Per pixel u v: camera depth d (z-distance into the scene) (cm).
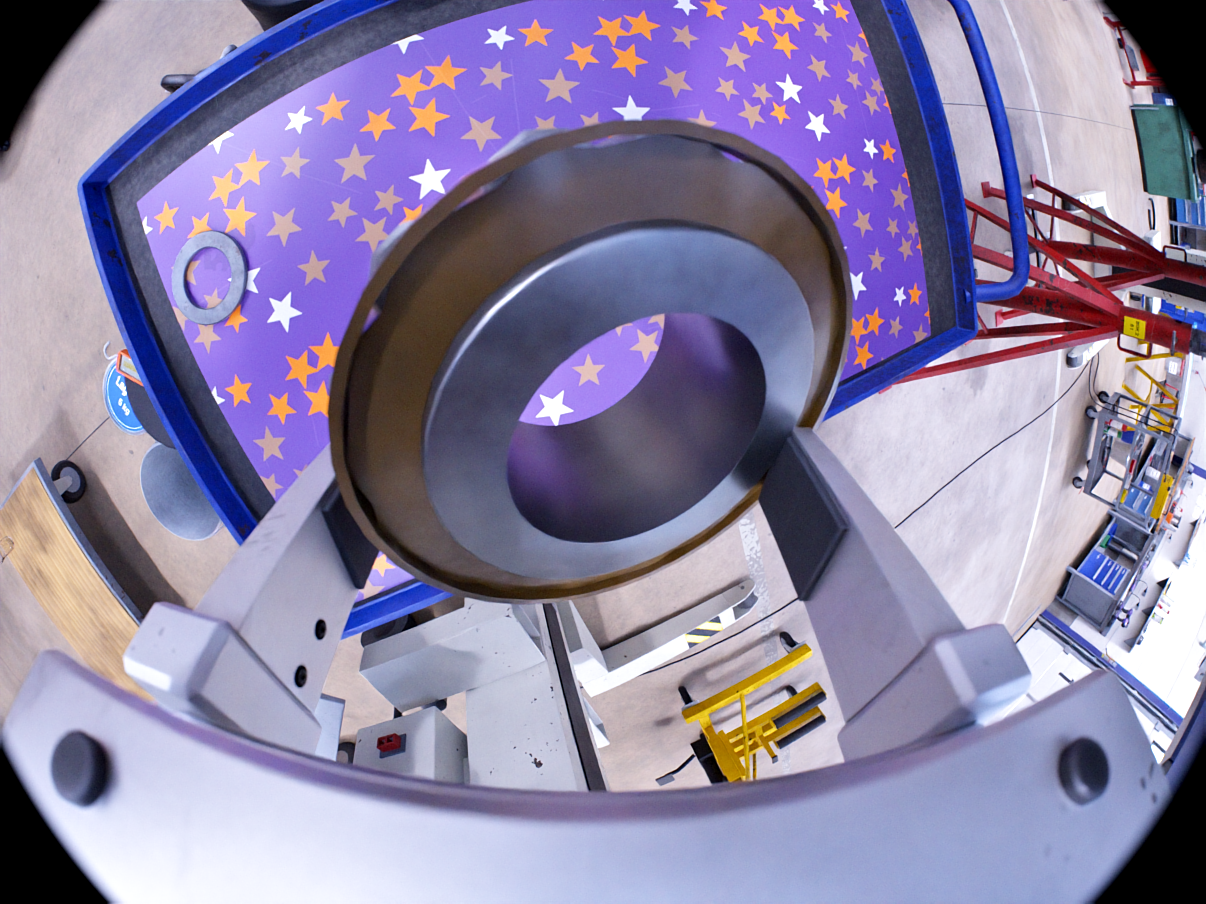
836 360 9.0
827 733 268.7
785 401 8.5
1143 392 313.0
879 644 5.8
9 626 87.2
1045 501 260.4
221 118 21.7
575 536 8.9
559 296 5.3
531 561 8.6
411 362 5.5
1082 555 379.1
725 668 197.8
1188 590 236.1
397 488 6.8
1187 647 192.9
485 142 28.9
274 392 31.1
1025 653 351.7
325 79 23.4
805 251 6.8
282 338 29.9
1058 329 104.3
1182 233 241.4
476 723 84.7
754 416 8.7
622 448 11.3
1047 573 329.2
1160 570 290.7
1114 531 362.5
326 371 31.8
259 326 29.0
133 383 60.5
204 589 119.8
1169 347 56.4
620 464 11.0
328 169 26.4
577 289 5.4
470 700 91.1
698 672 193.3
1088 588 327.5
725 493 9.8
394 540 7.5
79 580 81.9
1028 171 146.6
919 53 30.5
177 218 23.4
